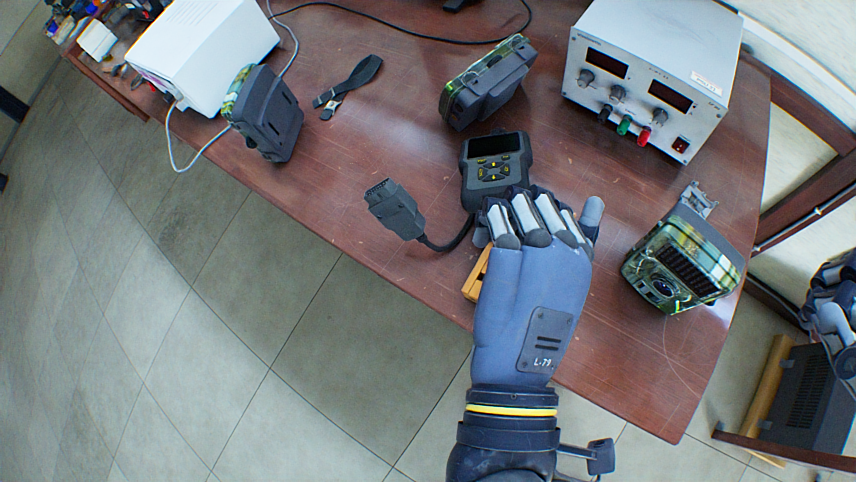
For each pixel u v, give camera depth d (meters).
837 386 0.557
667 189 0.390
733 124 0.396
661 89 0.324
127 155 1.967
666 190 0.389
